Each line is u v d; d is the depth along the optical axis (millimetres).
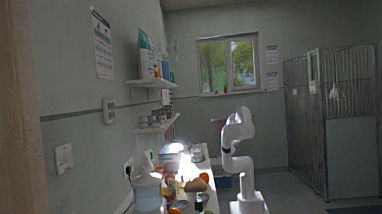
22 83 559
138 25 1879
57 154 673
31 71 590
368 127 2747
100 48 1065
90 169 884
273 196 3101
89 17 980
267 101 3913
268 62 3880
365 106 3846
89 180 869
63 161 699
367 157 2765
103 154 1012
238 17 3861
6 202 551
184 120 3977
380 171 2756
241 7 3851
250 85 3982
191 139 3989
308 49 3848
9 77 548
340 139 2765
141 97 1789
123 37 1443
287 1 3822
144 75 1464
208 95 3903
